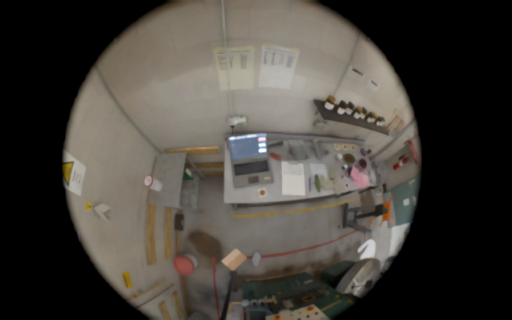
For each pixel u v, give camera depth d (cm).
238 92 76.3
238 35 39.9
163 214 137.7
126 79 46.4
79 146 27.8
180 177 119.9
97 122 43.0
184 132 111.7
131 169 89.1
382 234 127.9
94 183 43.0
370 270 59.1
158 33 27.9
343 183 101.8
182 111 87.6
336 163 111.2
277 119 100.6
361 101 65.7
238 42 43.9
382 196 169.2
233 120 95.1
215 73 61.8
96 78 25.8
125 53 28.3
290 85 69.1
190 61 51.5
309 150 117.6
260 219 174.2
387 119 70.1
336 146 119.0
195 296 113.9
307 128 109.2
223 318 39.0
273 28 34.7
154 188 103.4
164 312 47.9
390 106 52.6
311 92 71.8
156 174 121.2
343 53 36.1
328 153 116.2
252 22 32.3
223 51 48.5
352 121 69.1
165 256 116.3
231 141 103.5
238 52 49.7
